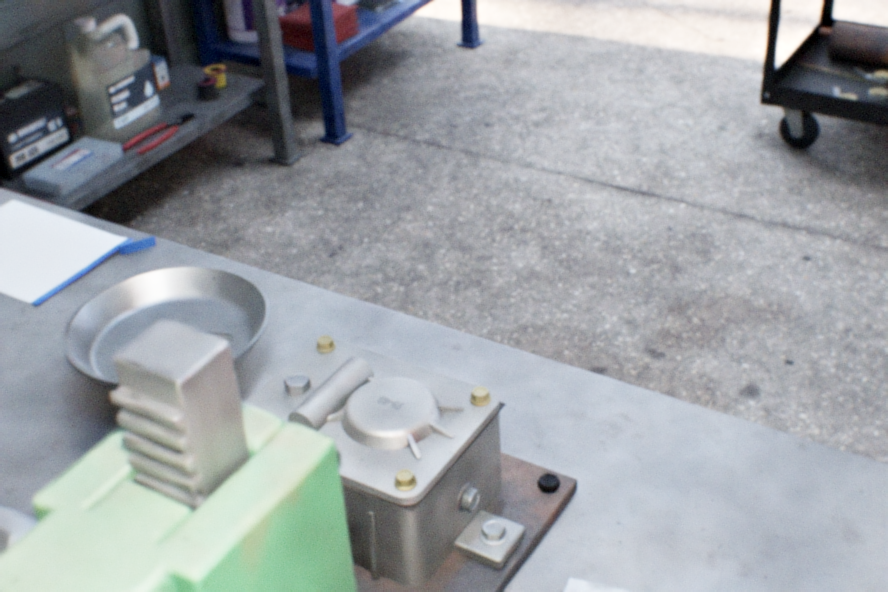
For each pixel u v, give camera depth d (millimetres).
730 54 3526
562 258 2667
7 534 387
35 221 1095
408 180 3003
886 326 2395
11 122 2638
